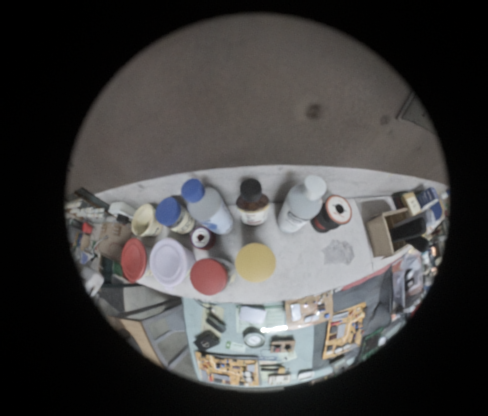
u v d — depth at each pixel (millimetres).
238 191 264
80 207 236
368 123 107
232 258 258
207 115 109
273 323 353
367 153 158
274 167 201
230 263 244
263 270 166
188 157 163
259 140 150
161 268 184
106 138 81
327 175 223
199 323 340
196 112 103
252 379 163
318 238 275
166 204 221
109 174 145
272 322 356
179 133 123
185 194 139
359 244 258
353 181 243
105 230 443
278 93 93
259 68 68
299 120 122
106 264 458
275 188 262
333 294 386
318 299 335
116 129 80
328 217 235
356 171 208
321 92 86
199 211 229
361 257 241
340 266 237
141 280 209
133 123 86
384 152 148
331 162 188
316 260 250
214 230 234
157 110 86
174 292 209
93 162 100
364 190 286
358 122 110
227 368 204
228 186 244
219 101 97
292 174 220
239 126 128
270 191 272
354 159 176
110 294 710
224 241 276
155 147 132
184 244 269
